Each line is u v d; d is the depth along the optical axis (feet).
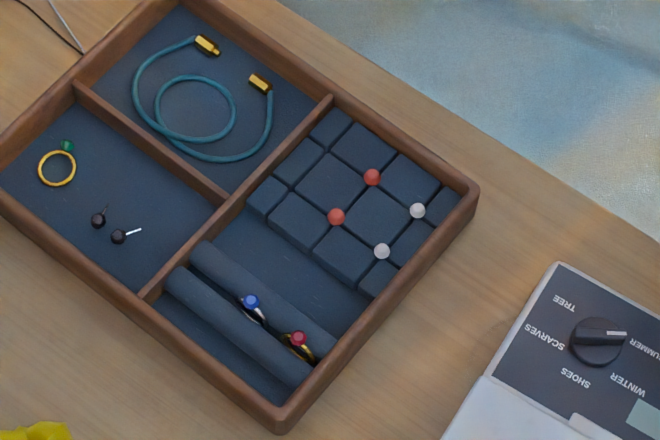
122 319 2.339
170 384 2.293
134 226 2.389
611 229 2.447
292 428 2.268
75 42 2.573
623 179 5.952
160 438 2.252
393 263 2.346
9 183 2.416
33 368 2.296
